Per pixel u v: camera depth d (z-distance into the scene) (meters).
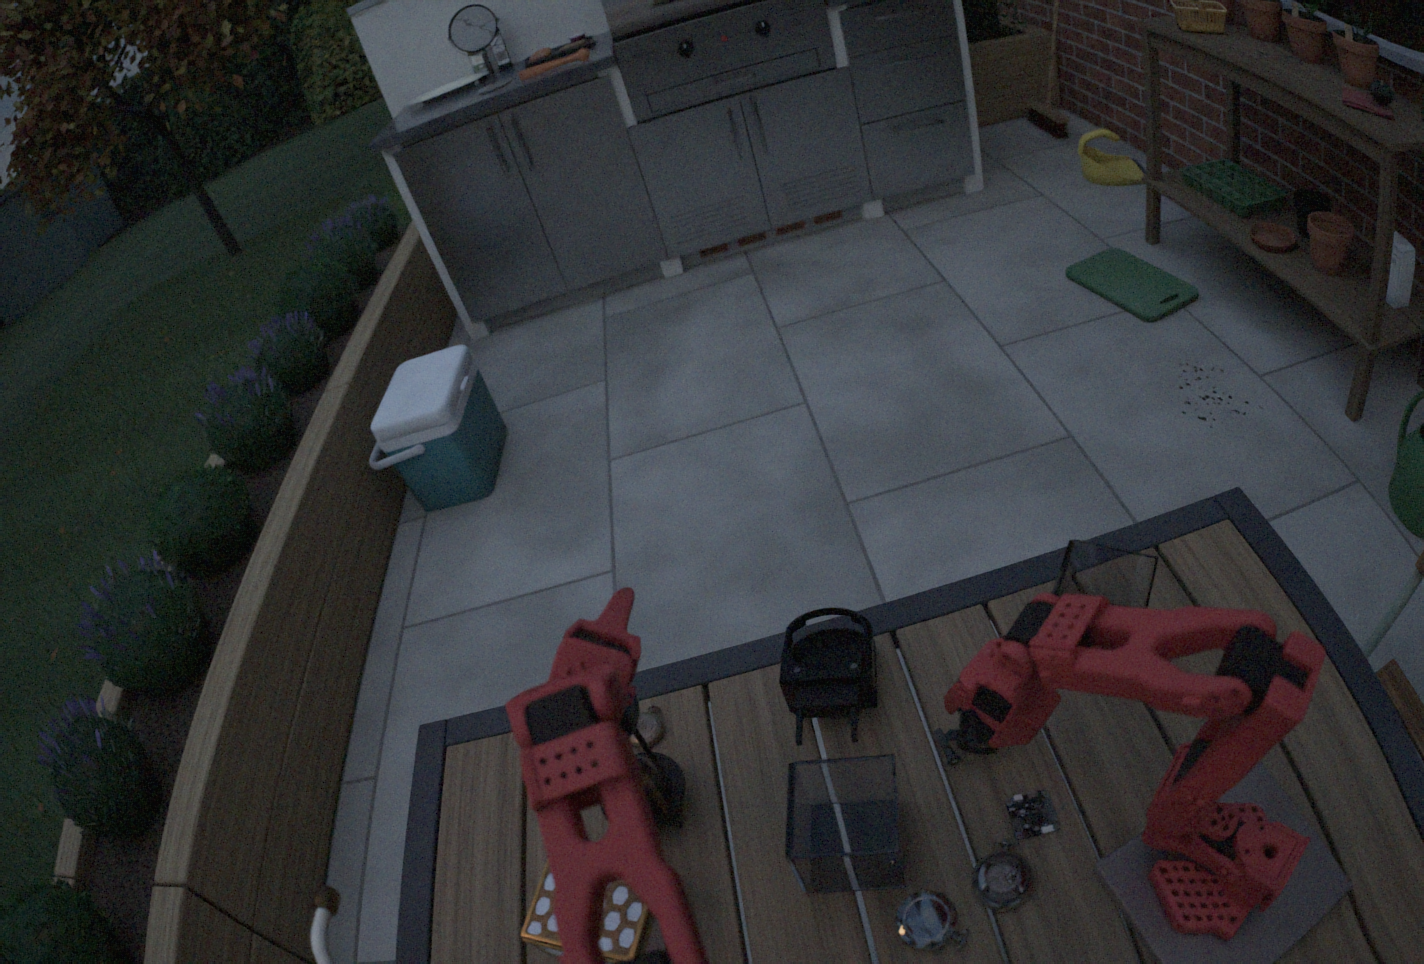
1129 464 1.775
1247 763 0.346
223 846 1.201
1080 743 0.593
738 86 2.682
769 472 2.093
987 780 0.595
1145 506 1.669
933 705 0.660
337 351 2.607
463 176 2.740
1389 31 1.322
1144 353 2.058
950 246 2.767
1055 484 1.795
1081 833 0.538
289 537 1.761
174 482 1.724
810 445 2.132
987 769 0.602
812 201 2.990
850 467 2.026
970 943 0.502
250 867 1.250
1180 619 0.388
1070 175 2.995
